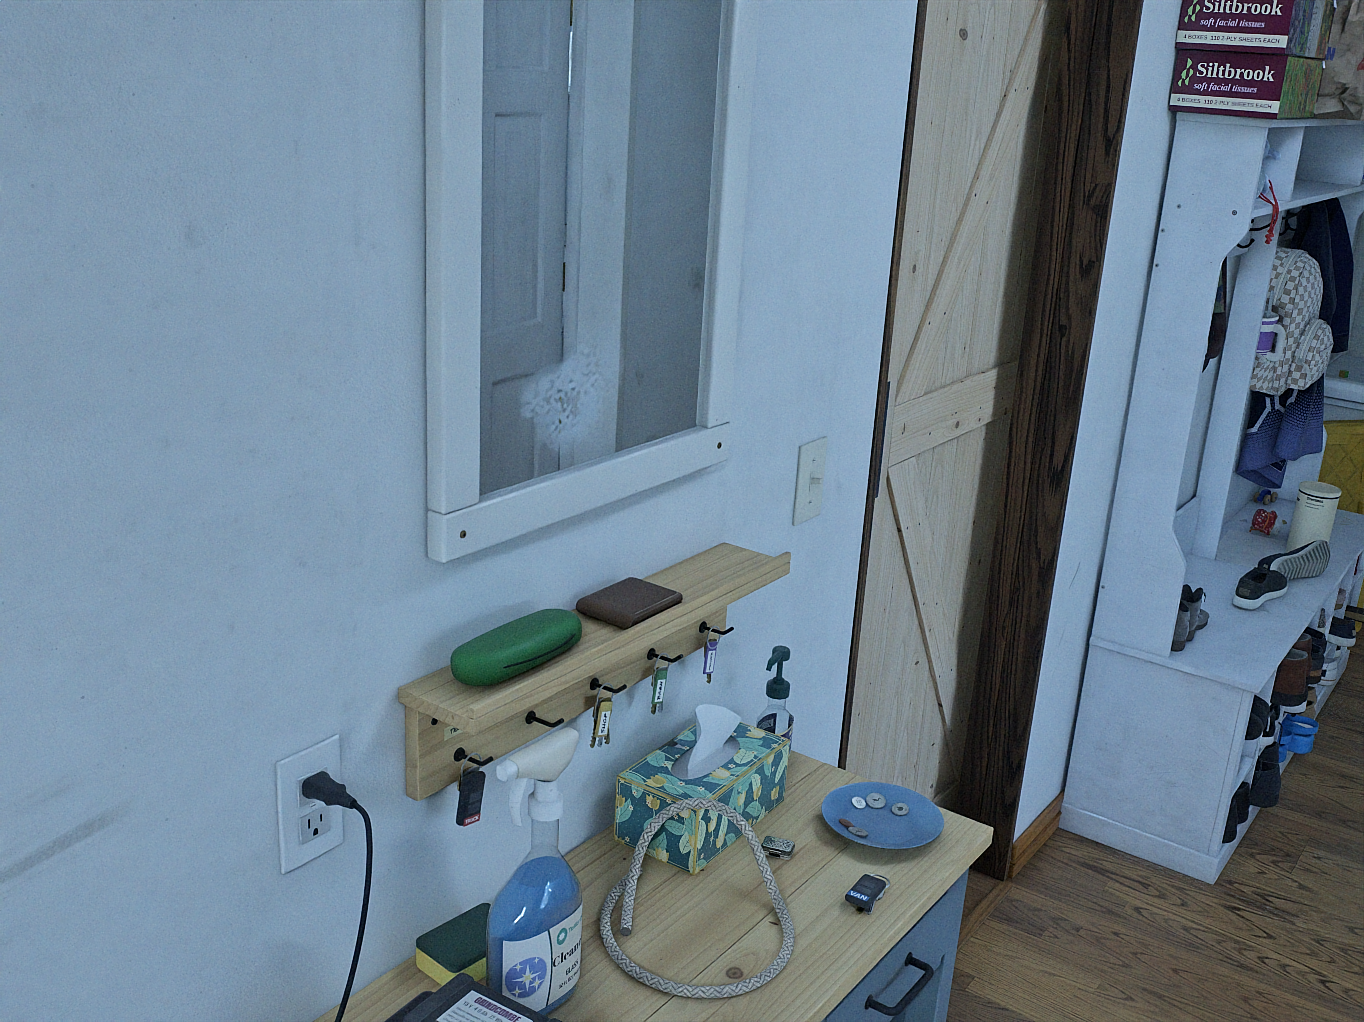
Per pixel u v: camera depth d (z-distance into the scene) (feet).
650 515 5.054
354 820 4.127
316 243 3.495
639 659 5.111
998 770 9.789
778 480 5.789
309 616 3.781
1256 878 10.215
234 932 3.827
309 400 3.599
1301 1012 8.753
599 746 4.912
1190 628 10.199
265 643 3.673
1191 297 9.224
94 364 3.063
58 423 3.024
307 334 3.541
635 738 5.338
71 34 2.836
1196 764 9.988
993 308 8.903
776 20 4.961
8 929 3.221
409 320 3.826
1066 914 9.654
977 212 8.247
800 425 5.833
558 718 4.771
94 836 3.362
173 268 3.170
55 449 3.033
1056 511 9.056
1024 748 9.624
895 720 9.202
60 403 3.017
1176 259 9.223
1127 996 8.823
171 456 3.288
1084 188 8.437
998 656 9.571
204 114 3.140
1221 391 11.628
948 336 8.418
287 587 3.690
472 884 4.692
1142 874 10.189
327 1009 4.227
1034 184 8.980
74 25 2.837
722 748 5.376
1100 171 8.354
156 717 3.434
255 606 3.614
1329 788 11.589
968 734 9.867
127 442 3.180
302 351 3.541
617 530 4.903
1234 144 8.830
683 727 5.625
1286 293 11.413
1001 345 9.168
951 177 7.921
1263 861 10.445
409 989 4.321
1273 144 9.712
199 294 3.245
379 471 3.869
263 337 3.429
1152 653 9.990
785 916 4.741
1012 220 8.817
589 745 5.084
